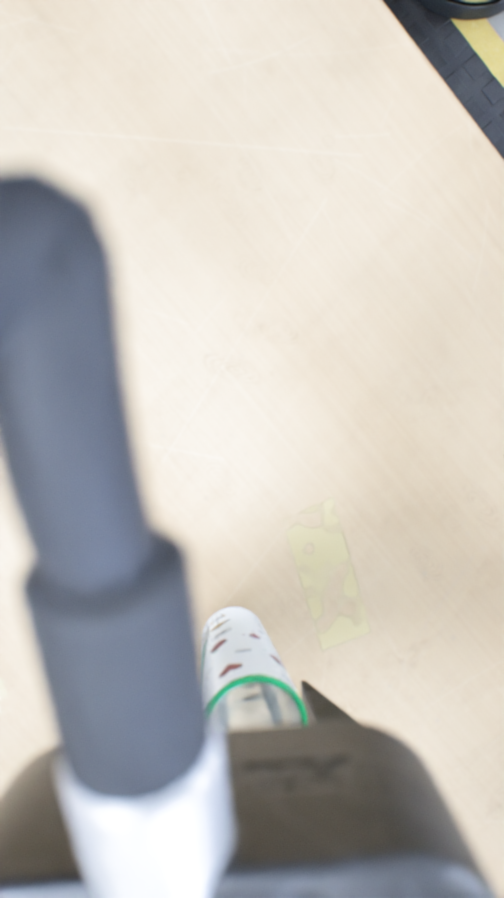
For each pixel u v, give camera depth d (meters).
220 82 0.252
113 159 0.250
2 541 0.254
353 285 0.262
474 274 0.266
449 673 0.275
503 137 1.137
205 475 0.260
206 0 0.250
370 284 0.262
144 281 0.254
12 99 0.245
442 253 0.264
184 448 0.259
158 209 0.253
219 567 0.263
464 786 0.278
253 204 0.256
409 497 0.269
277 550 0.265
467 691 0.276
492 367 0.269
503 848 0.282
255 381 0.260
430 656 0.274
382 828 0.051
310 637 0.268
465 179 0.264
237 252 0.256
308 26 0.254
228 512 0.262
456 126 0.262
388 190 0.261
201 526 0.261
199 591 0.263
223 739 0.069
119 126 0.249
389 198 0.261
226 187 0.255
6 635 0.256
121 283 0.253
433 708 0.275
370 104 0.258
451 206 0.264
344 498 0.266
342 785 0.058
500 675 0.277
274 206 0.257
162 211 0.253
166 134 0.251
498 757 0.279
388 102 0.259
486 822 0.280
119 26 0.247
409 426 0.267
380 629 0.271
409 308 0.264
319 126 0.257
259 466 0.262
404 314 0.264
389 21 0.257
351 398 0.264
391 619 0.271
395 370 0.265
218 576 0.263
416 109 0.260
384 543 0.269
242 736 0.069
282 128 0.255
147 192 0.252
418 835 0.051
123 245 0.252
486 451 0.271
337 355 0.263
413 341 0.265
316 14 0.254
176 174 0.253
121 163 0.250
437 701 0.275
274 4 0.252
